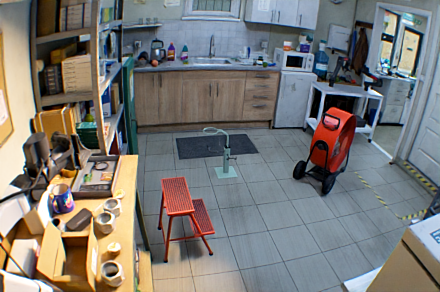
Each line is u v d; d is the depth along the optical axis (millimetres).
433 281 471
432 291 465
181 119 3371
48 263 578
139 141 3179
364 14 3618
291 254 1962
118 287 686
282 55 3475
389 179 3044
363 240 2137
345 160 3330
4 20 569
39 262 539
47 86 1080
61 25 937
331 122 2535
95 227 877
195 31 3326
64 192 927
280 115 3756
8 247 629
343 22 3868
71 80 1101
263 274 1776
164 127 3416
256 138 3575
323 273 1815
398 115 4587
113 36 2637
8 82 722
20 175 424
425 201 2696
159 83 3038
